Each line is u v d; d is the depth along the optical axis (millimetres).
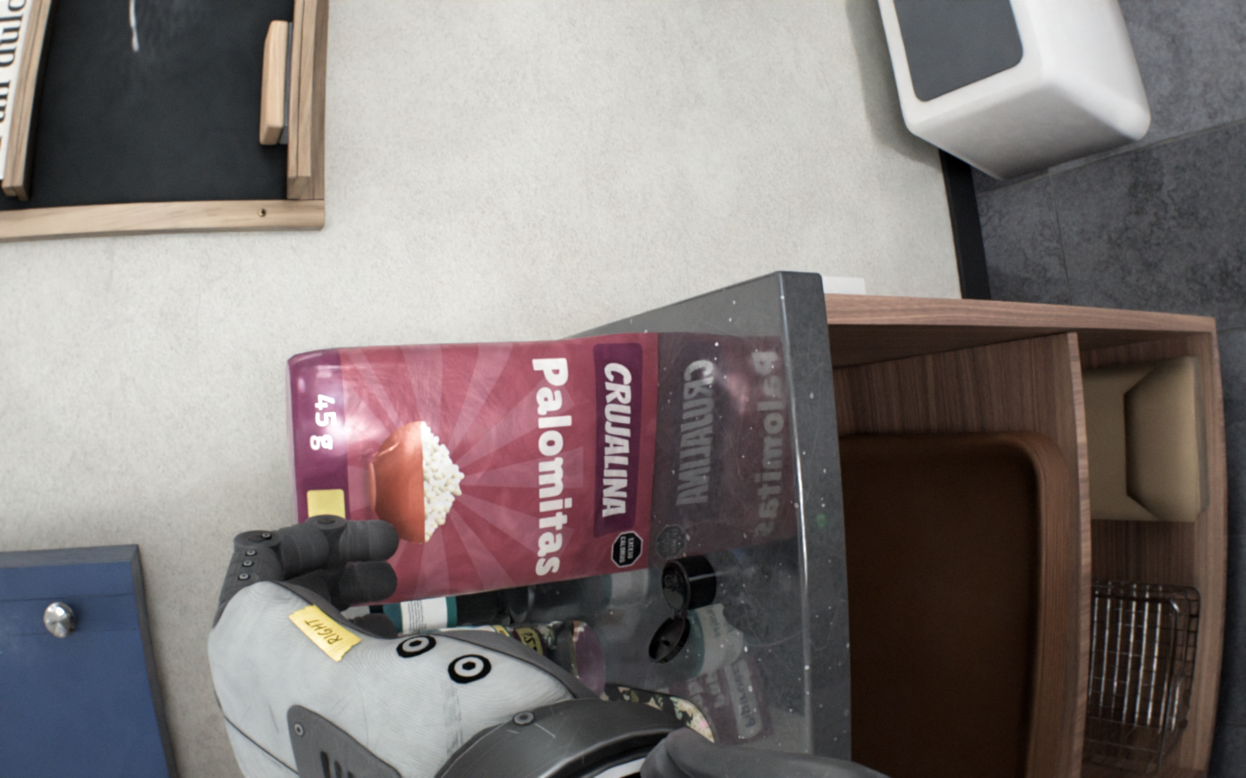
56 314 629
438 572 412
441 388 404
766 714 402
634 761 128
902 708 751
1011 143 1037
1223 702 847
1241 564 844
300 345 742
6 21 565
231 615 187
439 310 810
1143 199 963
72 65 629
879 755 776
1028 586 627
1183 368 792
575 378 440
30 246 618
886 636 772
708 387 435
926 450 718
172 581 665
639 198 931
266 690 172
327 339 755
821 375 391
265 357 725
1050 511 606
